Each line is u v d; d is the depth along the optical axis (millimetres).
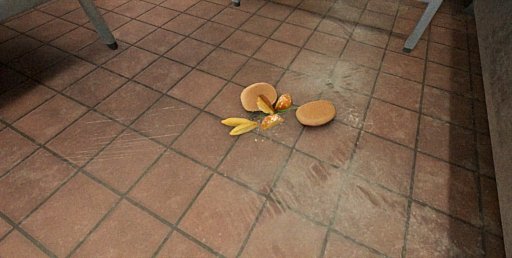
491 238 474
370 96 724
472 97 730
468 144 618
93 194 515
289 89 737
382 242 465
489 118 443
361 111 684
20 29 924
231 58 832
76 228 471
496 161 381
